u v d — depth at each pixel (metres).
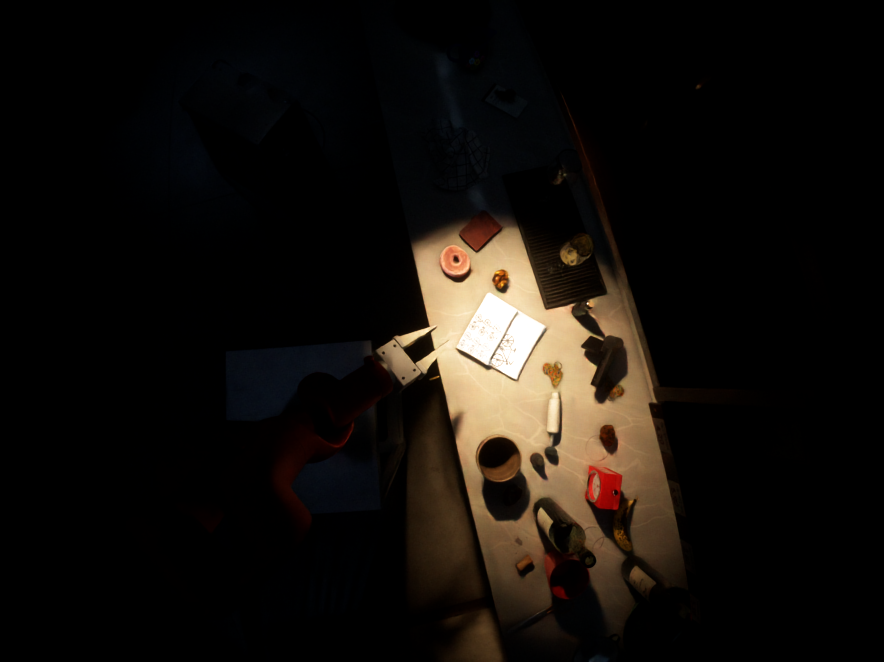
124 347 1.815
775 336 0.560
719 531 0.497
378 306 1.938
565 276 1.051
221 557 0.393
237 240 1.962
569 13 0.641
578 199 1.103
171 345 1.836
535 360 1.006
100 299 1.853
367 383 0.648
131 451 1.718
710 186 0.604
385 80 1.147
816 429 0.342
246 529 0.413
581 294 1.044
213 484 0.502
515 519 0.926
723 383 0.426
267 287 1.924
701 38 0.307
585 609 0.889
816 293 0.265
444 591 1.695
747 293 0.571
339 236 1.997
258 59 2.196
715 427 0.500
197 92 1.207
